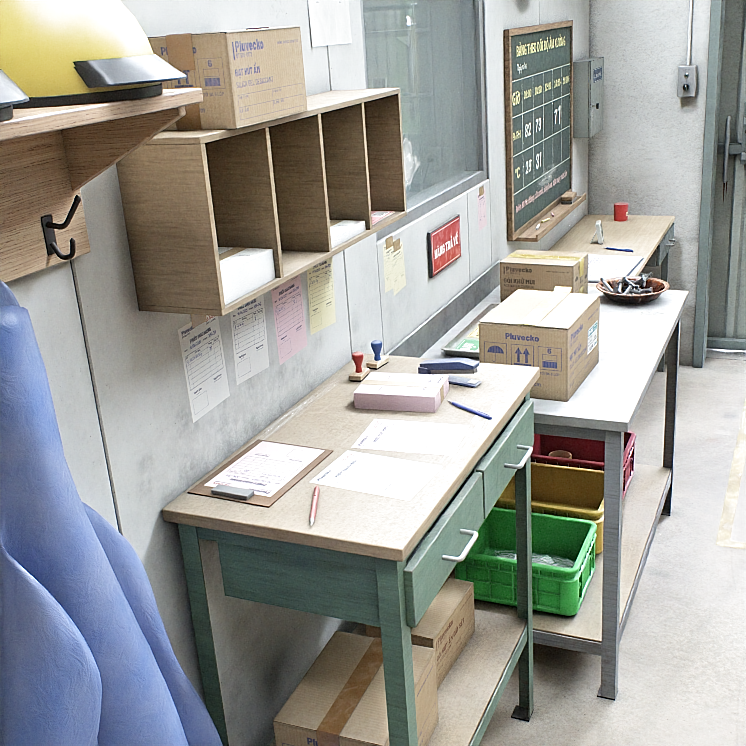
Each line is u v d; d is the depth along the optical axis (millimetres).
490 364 2363
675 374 3453
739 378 4827
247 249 1758
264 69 1625
